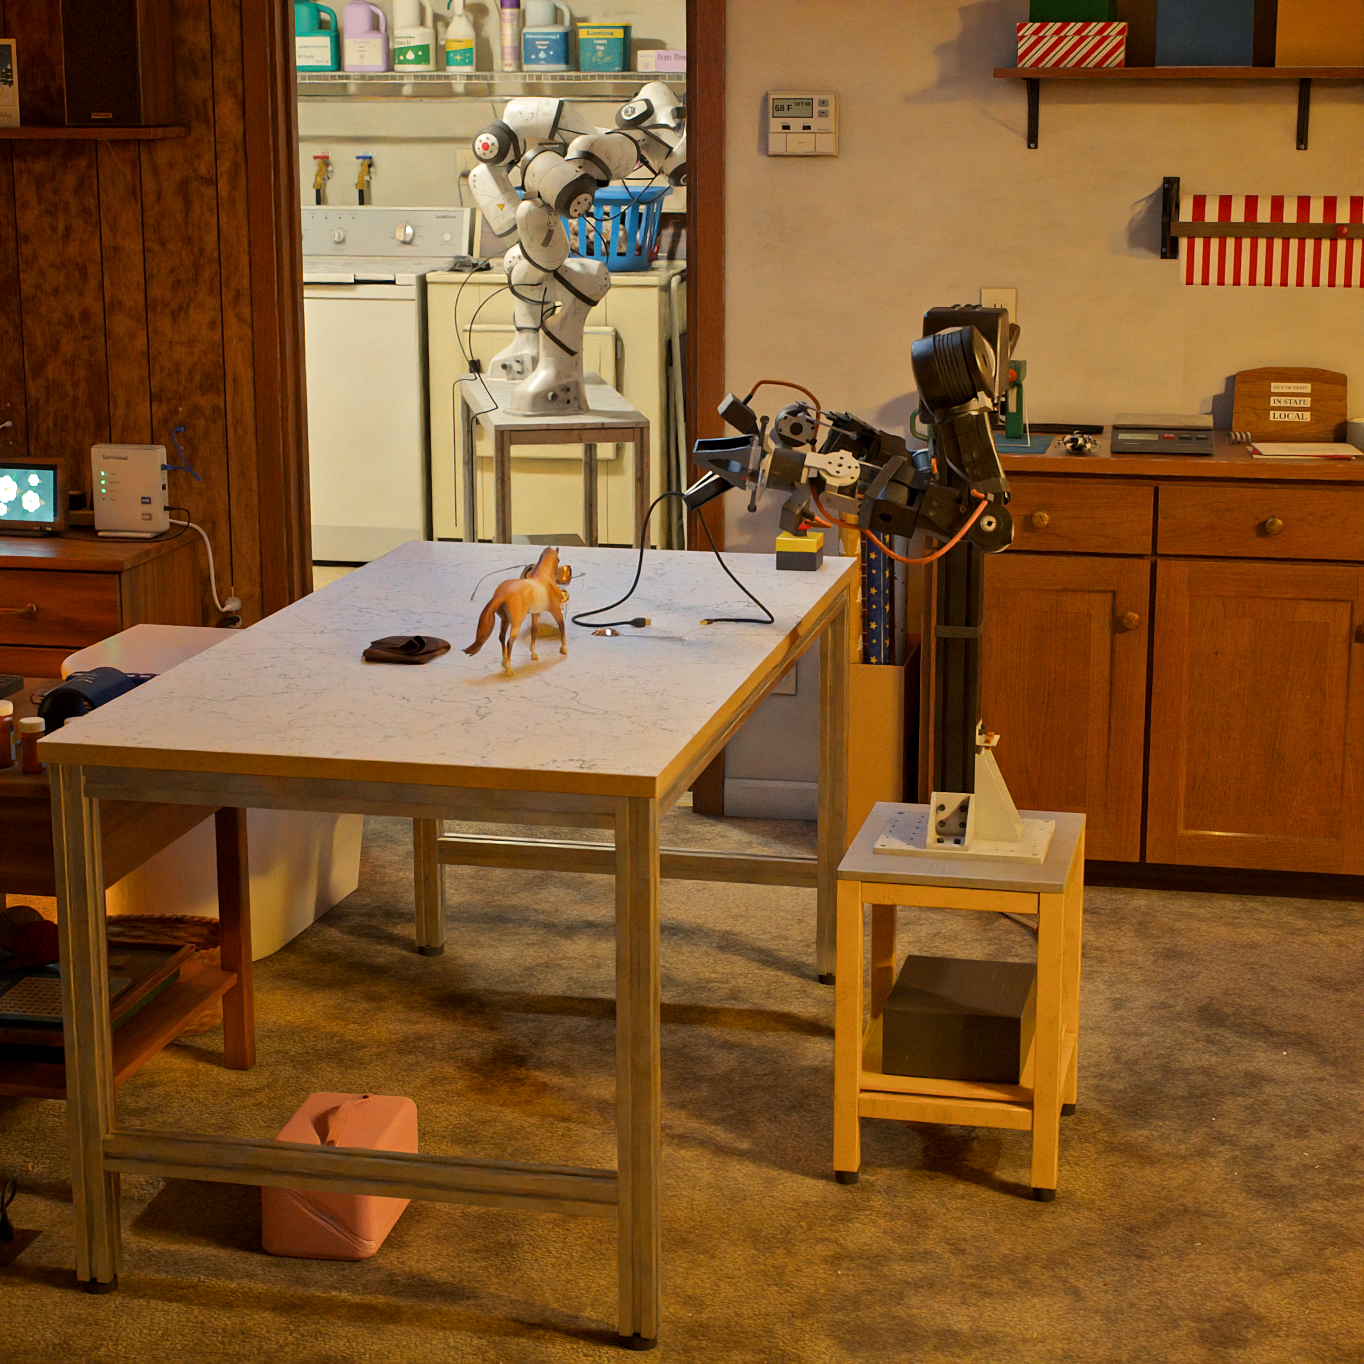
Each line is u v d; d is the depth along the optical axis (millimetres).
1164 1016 4638
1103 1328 3508
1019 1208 3872
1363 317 5376
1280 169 5348
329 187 9280
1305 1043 4512
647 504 6896
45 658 5595
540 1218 3840
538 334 7591
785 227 5575
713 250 5603
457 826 5790
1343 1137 4122
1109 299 5471
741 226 5593
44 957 4221
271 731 3486
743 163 5565
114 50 5576
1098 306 5478
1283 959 4928
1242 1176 3980
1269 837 5176
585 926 5126
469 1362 3420
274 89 5737
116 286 5899
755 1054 4470
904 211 5518
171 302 5881
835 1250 3738
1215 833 5198
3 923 4289
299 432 5945
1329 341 5399
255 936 4913
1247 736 5141
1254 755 5146
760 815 5851
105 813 3830
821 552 4592
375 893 5329
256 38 5707
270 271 5812
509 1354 3440
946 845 3906
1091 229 5448
